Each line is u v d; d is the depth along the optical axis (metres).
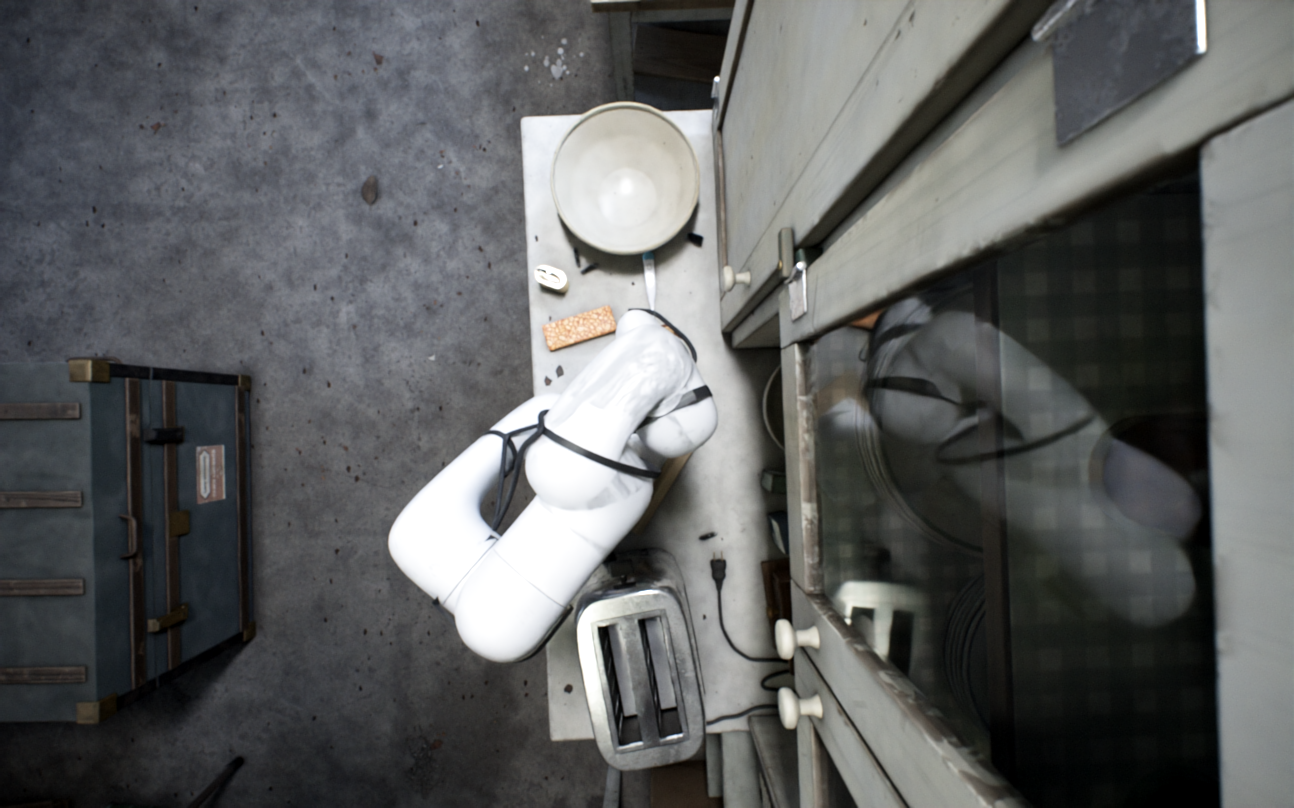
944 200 0.230
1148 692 0.284
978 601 0.471
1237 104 0.116
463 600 0.426
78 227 1.758
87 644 1.265
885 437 0.457
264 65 1.759
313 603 1.780
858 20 0.326
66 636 1.264
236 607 1.695
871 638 0.514
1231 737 0.123
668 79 1.537
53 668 1.258
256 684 1.781
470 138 1.768
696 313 0.939
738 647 0.946
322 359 1.771
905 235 0.265
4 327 1.759
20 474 1.259
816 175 0.394
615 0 0.976
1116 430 0.282
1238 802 0.123
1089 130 0.155
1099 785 0.284
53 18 1.750
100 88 1.754
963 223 0.217
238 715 1.781
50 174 1.755
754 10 0.600
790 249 0.457
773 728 0.906
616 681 0.839
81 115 1.754
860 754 0.358
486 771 1.792
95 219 1.758
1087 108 0.153
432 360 1.775
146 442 1.398
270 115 1.761
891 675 0.327
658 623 0.824
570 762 1.795
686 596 0.858
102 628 1.281
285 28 1.758
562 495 0.423
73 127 1.754
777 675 0.942
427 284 1.772
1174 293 0.282
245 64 1.758
